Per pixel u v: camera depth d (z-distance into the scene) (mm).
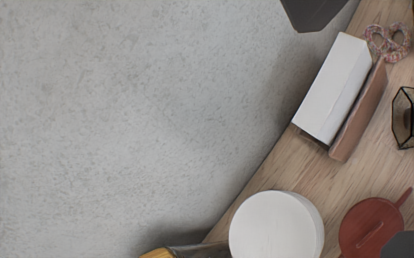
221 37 261
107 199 290
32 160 209
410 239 52
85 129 229
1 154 184
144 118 262
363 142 321
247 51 291
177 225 402
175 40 235
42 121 199
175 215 383
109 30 195
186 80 267
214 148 348
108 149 256
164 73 248
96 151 249
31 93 180
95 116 229
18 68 163
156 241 397
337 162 342
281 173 402
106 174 271
